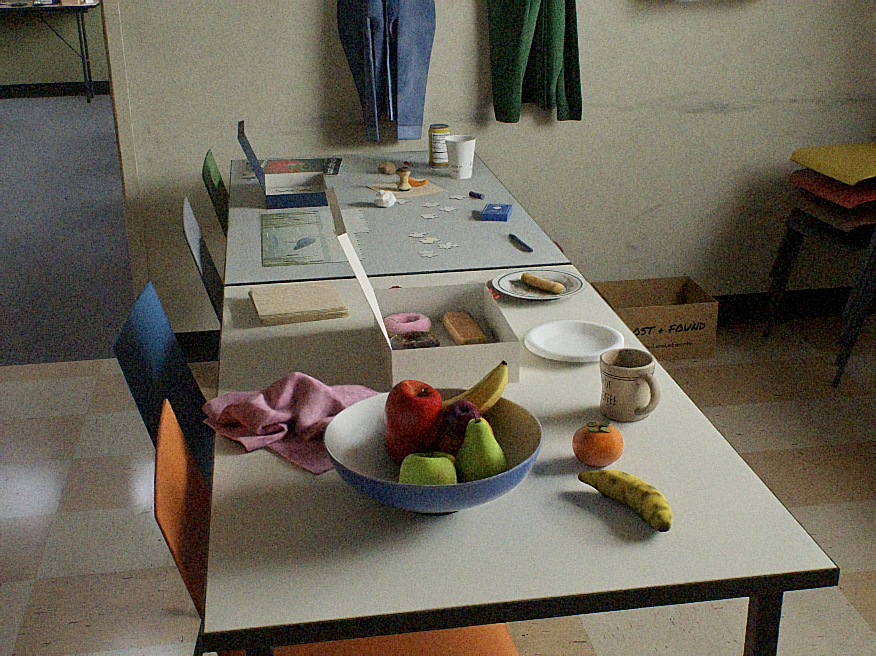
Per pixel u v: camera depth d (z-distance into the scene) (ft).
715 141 12.716
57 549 9.099
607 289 13.084
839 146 12.301
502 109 11.929
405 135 11.727
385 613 4.165
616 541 4.594
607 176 12.673
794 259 12.830
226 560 4.511
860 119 12.882
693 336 12.449
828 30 12.449
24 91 29.576
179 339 12.595
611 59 12.202
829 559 4.447
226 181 12.051
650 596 4.301
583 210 12.775
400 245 8.478
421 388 4.858
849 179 11.230
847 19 12.436
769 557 4.467
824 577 4.394
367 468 4.978
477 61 11.993
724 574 4.362
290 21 11.561
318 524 4.756
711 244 13.163
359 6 11.560
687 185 12.855
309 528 4.727
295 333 6.821
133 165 11.804
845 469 10.125
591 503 4.881
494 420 5.177
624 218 12.884
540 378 6.135
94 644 7.936
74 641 7.971
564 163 12.543
